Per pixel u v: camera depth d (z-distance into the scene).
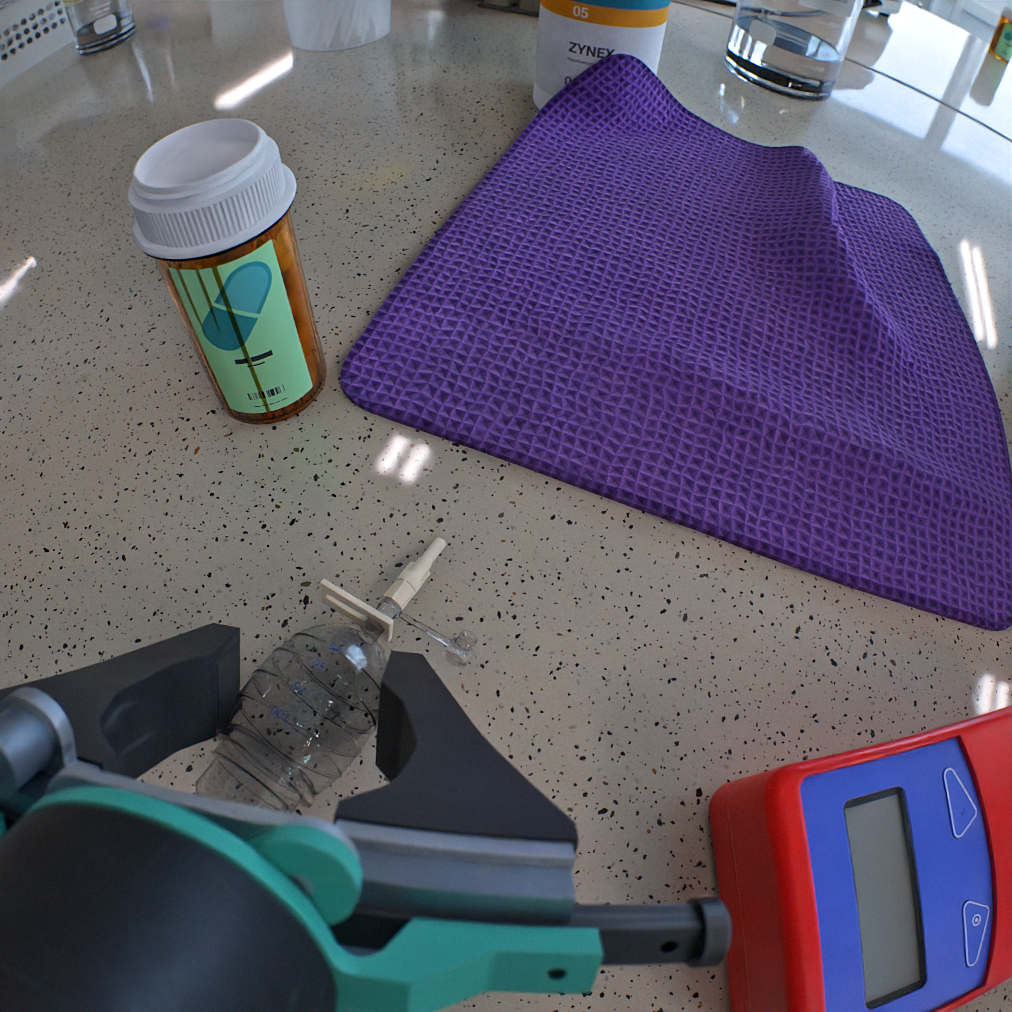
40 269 0.299
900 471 0.237
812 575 0.223
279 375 0.227
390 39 0.452
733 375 0.258
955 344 0.289
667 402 0.253
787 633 0.211
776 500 0.235
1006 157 0.453
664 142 0.366
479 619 0.211
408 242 0.305
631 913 0.092
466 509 0.231
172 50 0.464
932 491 0.235
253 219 0.172
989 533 0.230
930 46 0.637
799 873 0.128
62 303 0.284
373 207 0.320
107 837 0.061
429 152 0.351
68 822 0.062
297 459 0.240
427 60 0.426
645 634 0.210
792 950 0.119
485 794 0.111
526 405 0.252
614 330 0.272
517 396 0.254
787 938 0.121
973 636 0.211
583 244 0.305
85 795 0.069
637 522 0.231
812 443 0.244
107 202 0.330
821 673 0.204
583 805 0.182
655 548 0.226
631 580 0.220
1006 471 0.249
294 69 0.421
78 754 0.097
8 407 0.249
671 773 0.187
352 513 0.229
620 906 0.094
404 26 0.470
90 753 0.099
